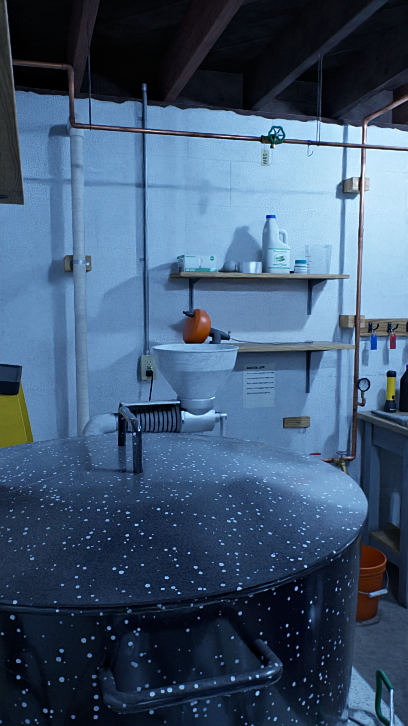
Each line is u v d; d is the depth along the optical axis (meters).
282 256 2.624
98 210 2.514
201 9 1.976
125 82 2.603
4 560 0.352
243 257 2.721
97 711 0.324
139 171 2.545
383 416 2.773
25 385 2.507
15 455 0.539
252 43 2.428
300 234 2.789
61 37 2.378
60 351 2.533
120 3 2.107
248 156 2.674
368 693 0.747
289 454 0.603
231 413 2.788
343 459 2.763
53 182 2.450
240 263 2.559
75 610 0.312
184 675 0.328
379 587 2.567
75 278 2.298
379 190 2.881
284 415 2.868
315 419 2.919
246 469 0.488
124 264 2.569
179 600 0.317
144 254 2.574
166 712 0.329
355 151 2.822
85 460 0.498
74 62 2.154
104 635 0.317
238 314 2.745
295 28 2.204
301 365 2.865
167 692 0.291
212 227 2.664
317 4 2.036
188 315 2.481
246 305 2.751
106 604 0.312
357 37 2.377
